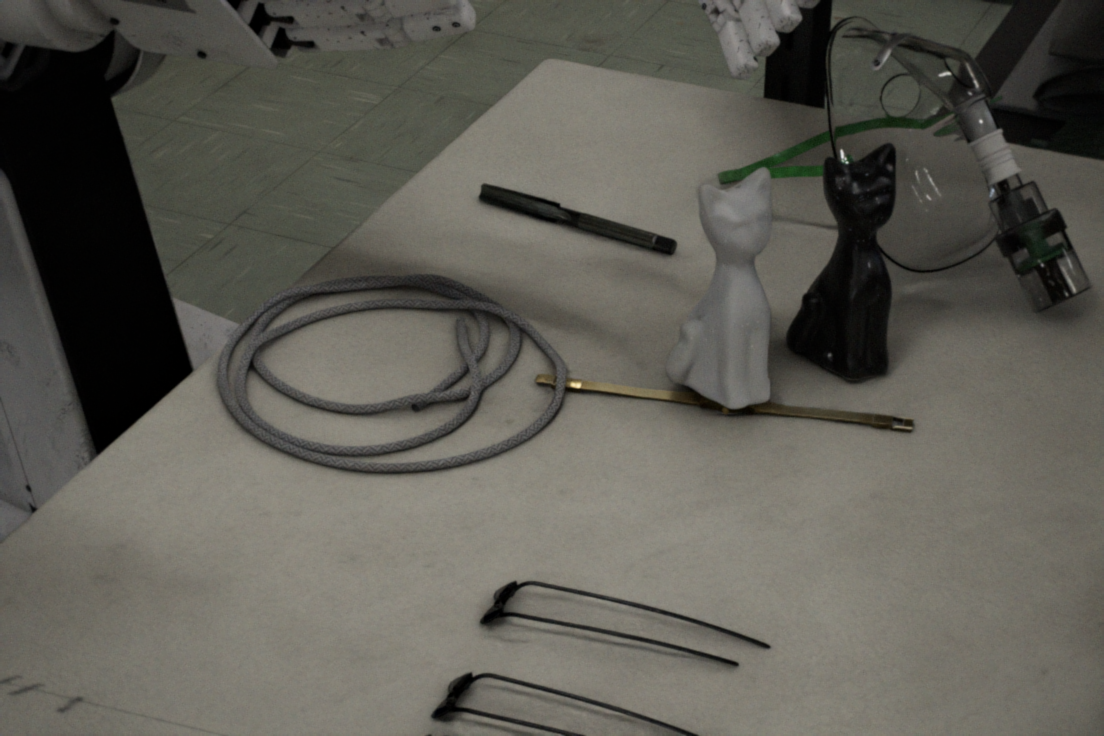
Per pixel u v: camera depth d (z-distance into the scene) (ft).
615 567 3.199
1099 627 3.088
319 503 3.332
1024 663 3.020
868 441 3.481
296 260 8.990
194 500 3.337
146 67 5.057
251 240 9.132
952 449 3.463
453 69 10.589
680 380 3.555
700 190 3.388
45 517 3.299
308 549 3.234
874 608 3.121
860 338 3.593
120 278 5.057
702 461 3.431
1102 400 3.585
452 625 3.084
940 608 3.122
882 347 3.618
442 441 3.476
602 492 3.359
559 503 3.334
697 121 4.465
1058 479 3.394
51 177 4.883
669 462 3.429
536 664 3.013
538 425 3.492
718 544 3.248
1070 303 3.850
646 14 11.168
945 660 3.025
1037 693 2.967
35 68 3.585
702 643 3.053
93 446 5.060
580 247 4.015
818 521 3.298
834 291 3.586
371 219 4.104
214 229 9.211
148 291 5.127
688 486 3.374
